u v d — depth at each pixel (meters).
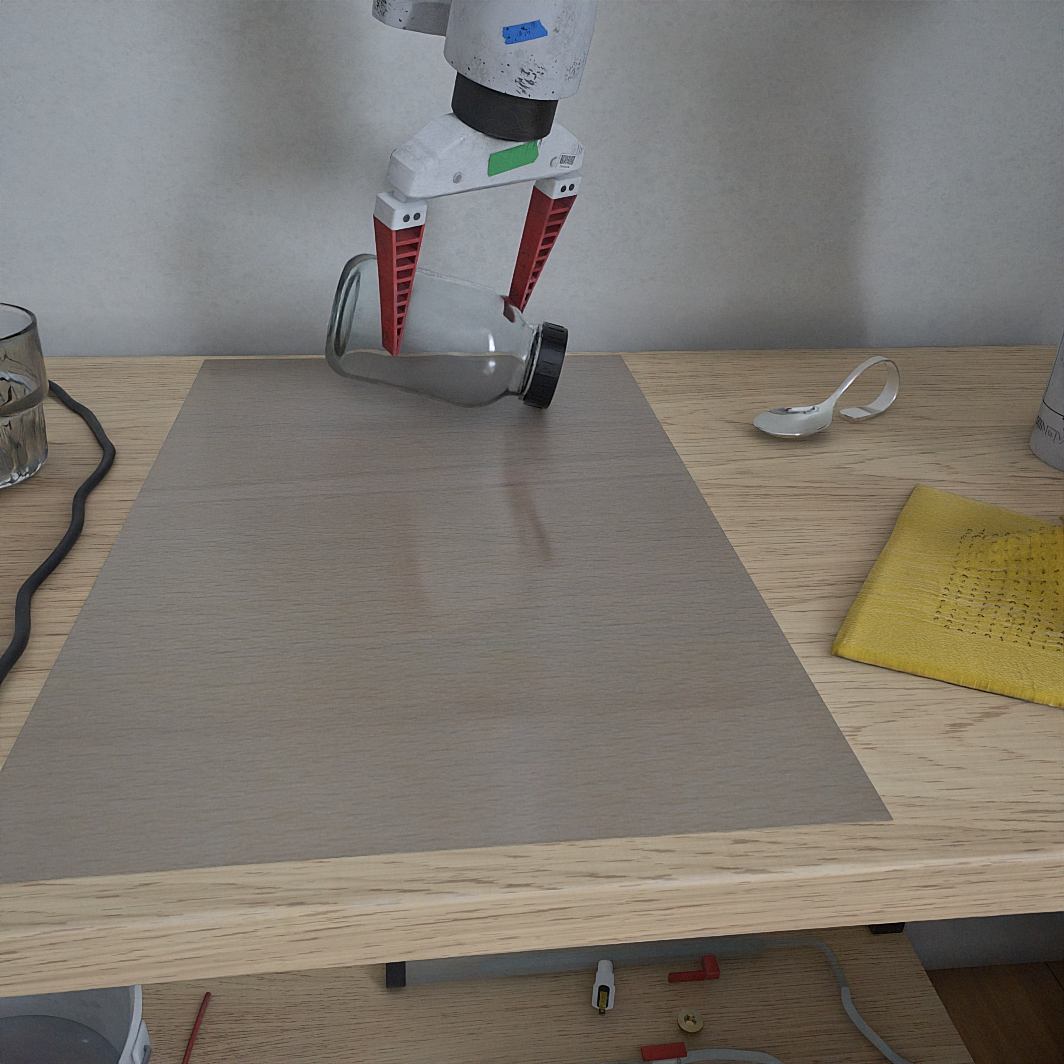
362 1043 0.984
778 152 0.757
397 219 0.543
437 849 0.337
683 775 0.372
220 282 0.756
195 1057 0.968
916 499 0.567
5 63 0.672
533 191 0.631
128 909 0.314
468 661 0.429
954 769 0.380
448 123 0.540
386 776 0.367
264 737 0.383
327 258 0.756
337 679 0.416
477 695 0.409
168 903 0.316
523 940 0.334
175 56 0.680
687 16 0.705
